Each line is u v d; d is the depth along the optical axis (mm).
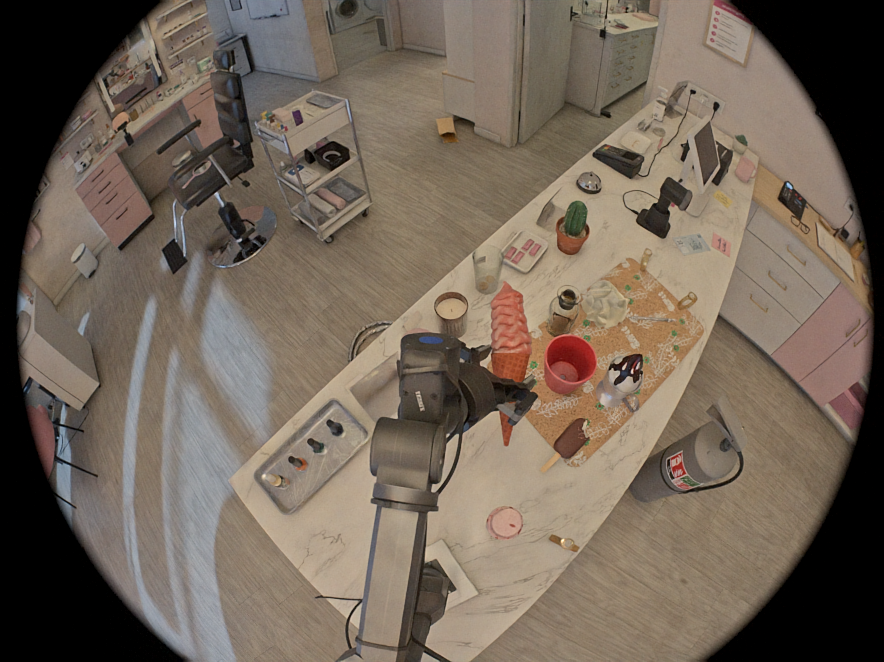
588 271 972
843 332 1096
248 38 3906
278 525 680
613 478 703
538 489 708
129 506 1432
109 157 1913
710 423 1014
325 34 3263
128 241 2559
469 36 2148
